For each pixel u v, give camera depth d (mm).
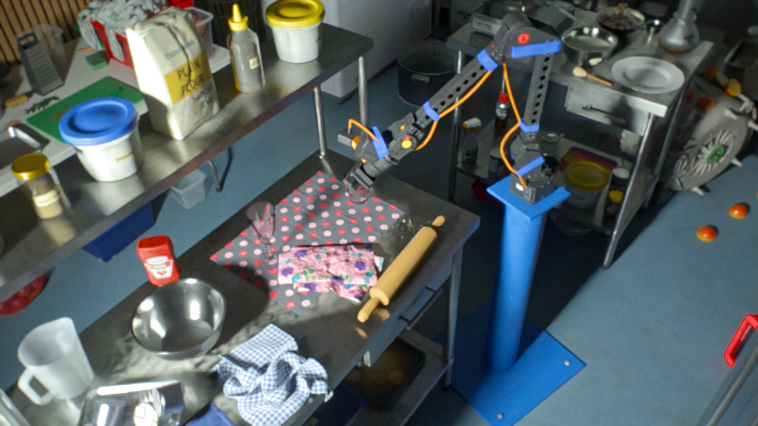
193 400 1439
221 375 1459
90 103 1291
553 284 2814
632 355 2533
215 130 1413
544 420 2342
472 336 2611
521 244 2008
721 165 3126
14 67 2900
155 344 1534
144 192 1269
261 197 1941
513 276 2114
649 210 3138
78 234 1183
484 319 2671
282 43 1584
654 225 3061
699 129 2871
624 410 2360
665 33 2461
